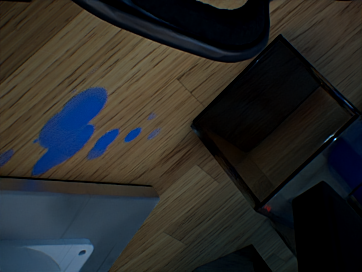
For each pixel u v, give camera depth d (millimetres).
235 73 398
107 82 346
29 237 381
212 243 538
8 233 368
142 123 385
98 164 390
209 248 542
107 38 325
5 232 366
